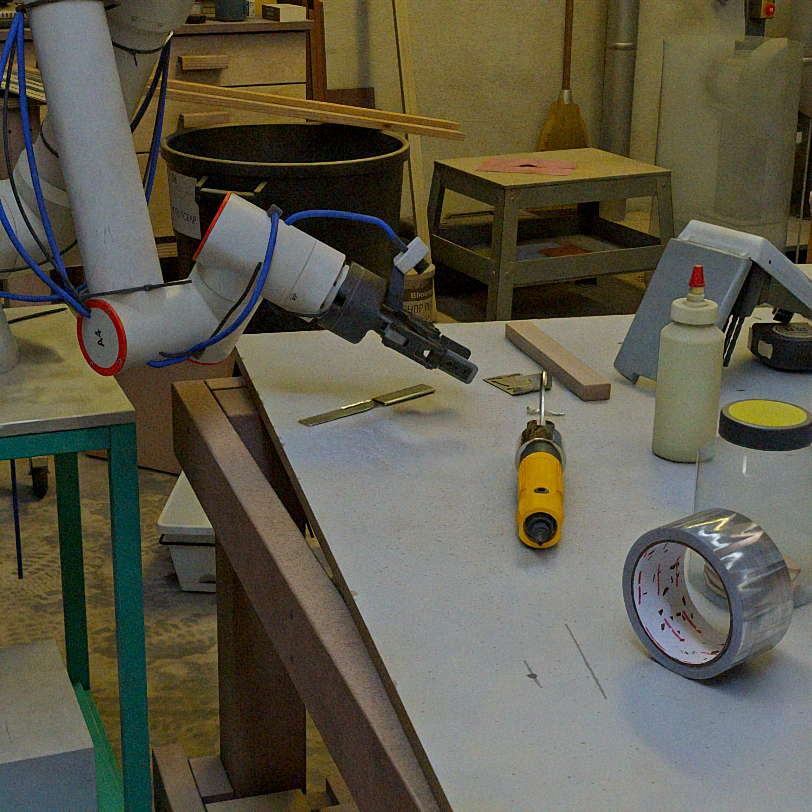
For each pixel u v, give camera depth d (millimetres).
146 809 1899
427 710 1083
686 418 1519
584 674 1135
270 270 1572
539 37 5058
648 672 1139
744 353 1884
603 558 1324
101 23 1544
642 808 975
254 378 1761
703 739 1053
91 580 2941
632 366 1759
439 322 4614
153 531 3158
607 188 4453
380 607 1230
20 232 1826
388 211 3447
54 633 2740
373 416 1649
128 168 1557
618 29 5070
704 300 1512
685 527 1110
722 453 1564
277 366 1804
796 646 1181
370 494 1447
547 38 5073
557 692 1109
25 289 3193
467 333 1942
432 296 4473
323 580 1317
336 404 1682
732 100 5300
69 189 1559
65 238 1869
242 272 1577
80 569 2231
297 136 3770
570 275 4459
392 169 3419
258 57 4047
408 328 1601
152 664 2642
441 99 4959
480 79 5003
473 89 5002
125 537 1775
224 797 1860
